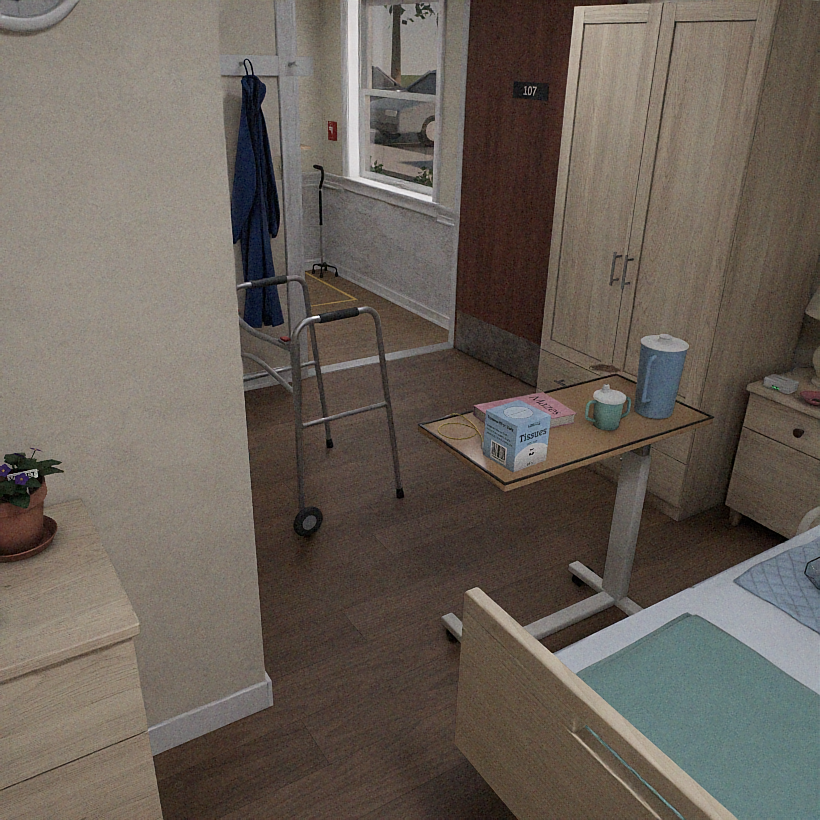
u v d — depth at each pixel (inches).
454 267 190.70
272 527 120.18
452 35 182.66
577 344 135.19
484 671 57.01
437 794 77.48
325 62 236.39
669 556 115.97
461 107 175.31
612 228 122.87
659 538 120.29
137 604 73.46
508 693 54.81
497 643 54.66
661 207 114.03
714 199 106.28
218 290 66.28
